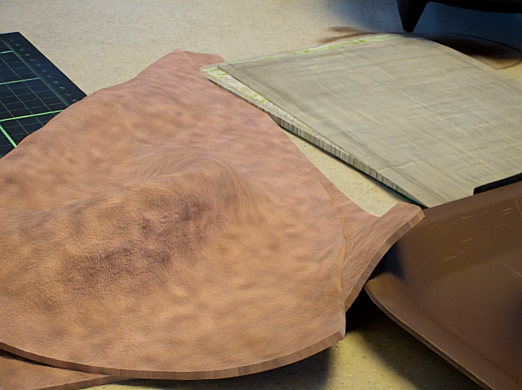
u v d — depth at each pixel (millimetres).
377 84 577
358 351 358
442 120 535
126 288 365
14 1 711
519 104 563
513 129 530
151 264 371
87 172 448
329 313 354
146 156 459
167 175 386
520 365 348
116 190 377
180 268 379
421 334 334
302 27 687
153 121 500
